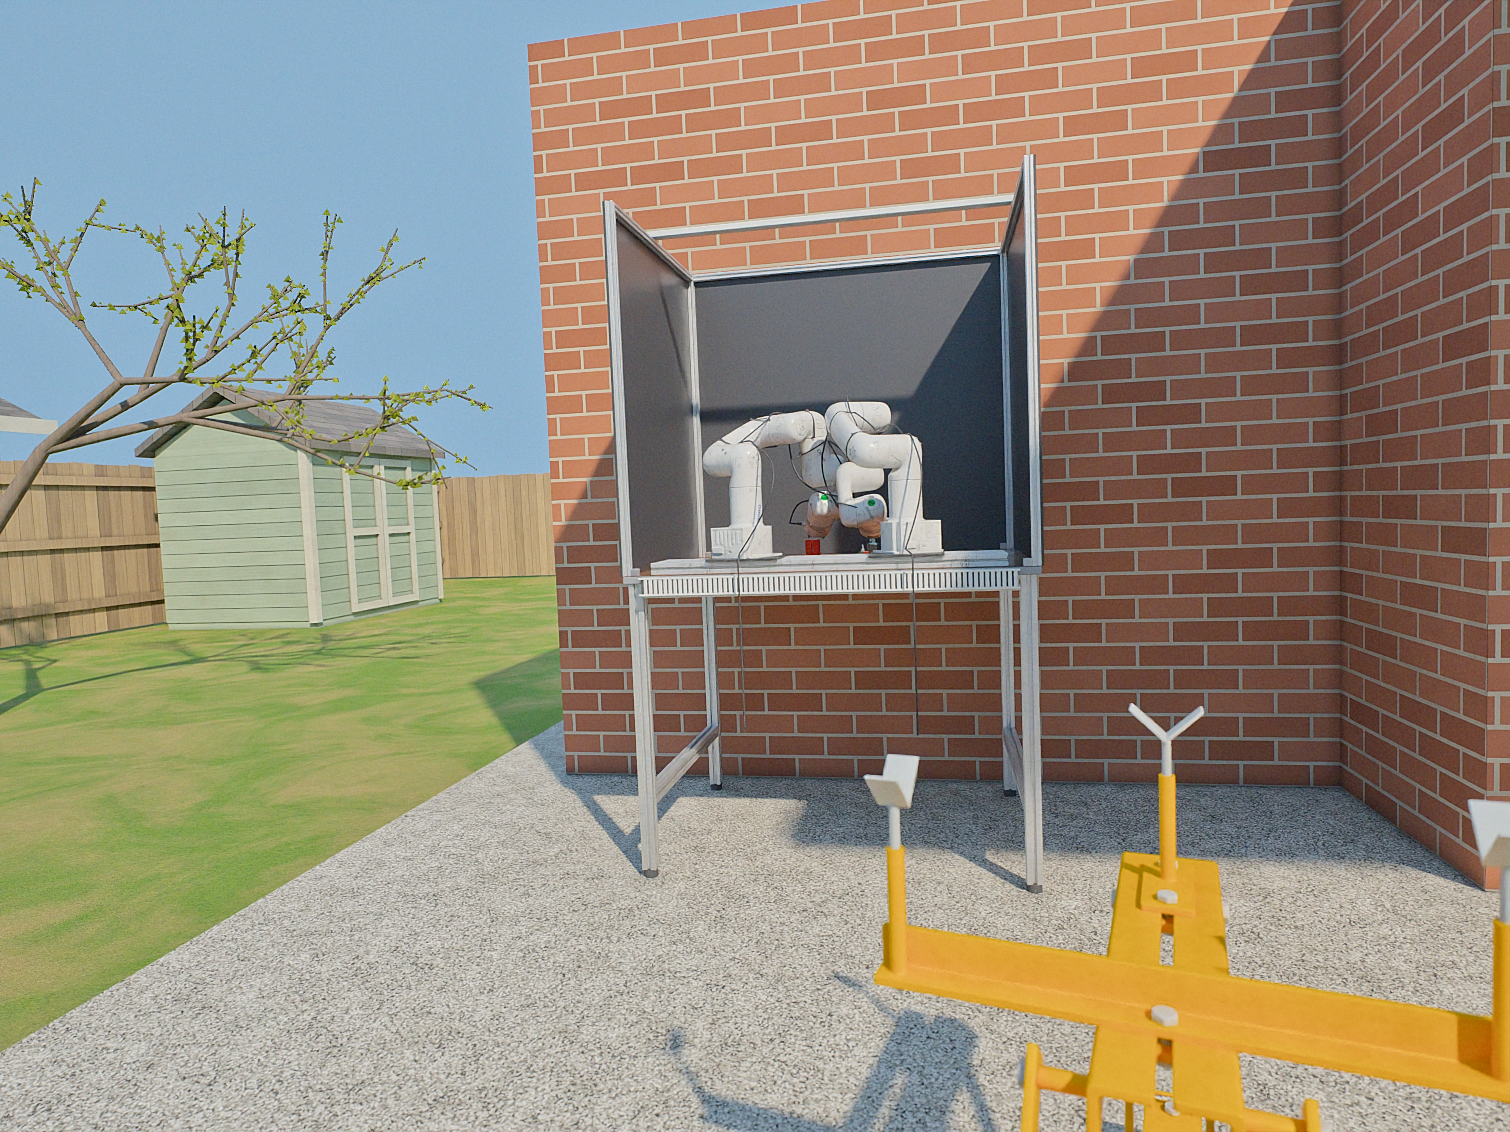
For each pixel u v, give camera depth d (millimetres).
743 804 2891
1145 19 2775
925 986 853
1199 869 1107
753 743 3164
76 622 9597
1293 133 2720
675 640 3192
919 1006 1697
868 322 2894
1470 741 2115
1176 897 1001
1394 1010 725
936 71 2900
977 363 2839
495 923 2115
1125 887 1065
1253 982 768
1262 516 2807
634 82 3086
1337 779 2817
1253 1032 759
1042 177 2861
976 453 2858
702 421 3017
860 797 2914
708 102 3043
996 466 2850
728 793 3009
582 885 2311
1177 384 2828
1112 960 814
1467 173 2065
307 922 2160
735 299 2969
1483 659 2055
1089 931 1962
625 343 2359
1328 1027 745
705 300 2988
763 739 3156
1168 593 2874
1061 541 2924
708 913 2123
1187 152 2778
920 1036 1602
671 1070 1533
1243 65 2733
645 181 3102
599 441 3195
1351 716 2726
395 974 1895
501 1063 1572
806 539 2978
